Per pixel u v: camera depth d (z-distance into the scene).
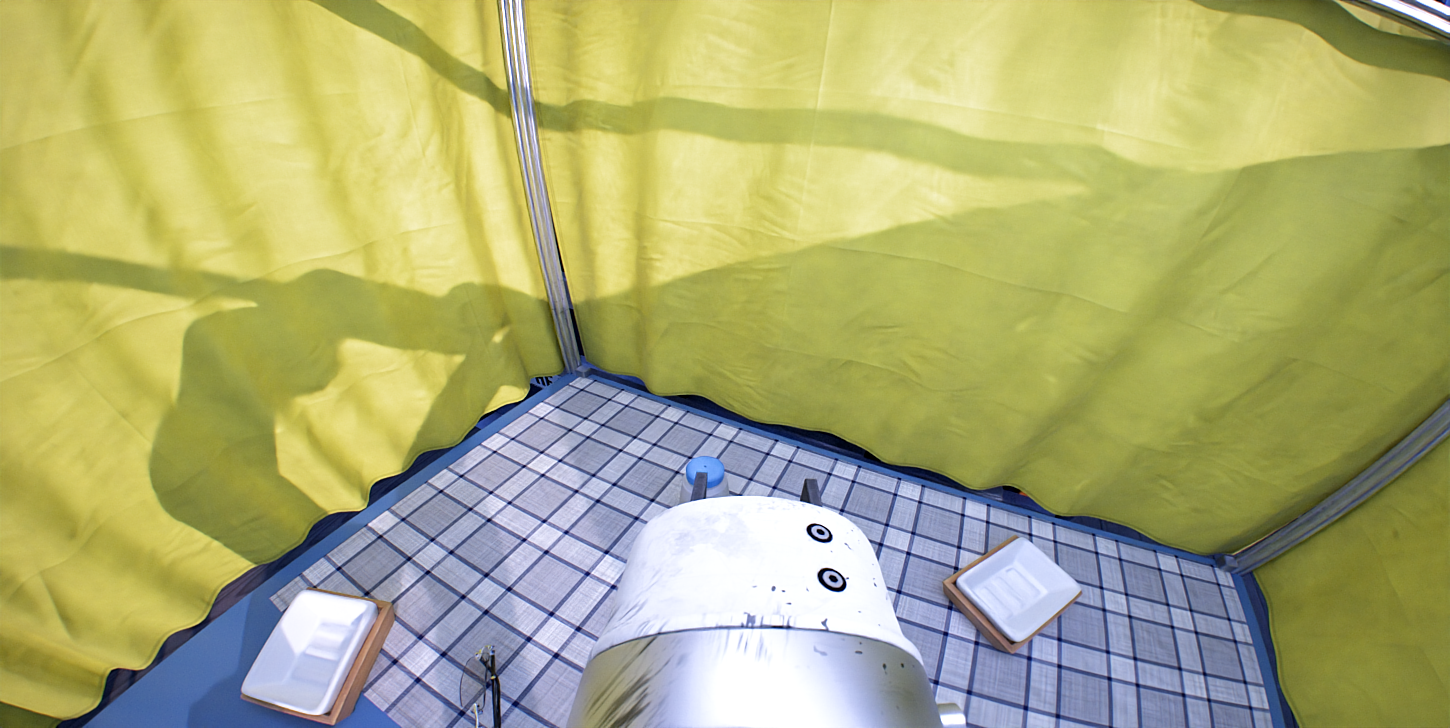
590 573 0.409
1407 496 0.253
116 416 0.216
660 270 0.528
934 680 0.330
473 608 0.360
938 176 0.358
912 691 0.065
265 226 0.293
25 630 0.146
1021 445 0.473
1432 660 0.156
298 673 0.256
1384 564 0.247
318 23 0.251
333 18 0.259
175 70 0.184
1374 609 0.233
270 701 0.218
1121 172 0.291
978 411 0.483
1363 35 0.154
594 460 0.547
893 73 0.311
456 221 0.445
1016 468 0.518
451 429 0.533
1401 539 0.243
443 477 0.496
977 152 0.337
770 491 0.524
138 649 0.224
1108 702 0.298
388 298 0.412
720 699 0.056
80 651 0.181
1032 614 0.356
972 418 0.492
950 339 0.440
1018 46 0.273
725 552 0.101
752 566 0.096
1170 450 0.399
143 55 0.159
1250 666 0.305
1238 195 0.259
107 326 0.207
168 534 0.267
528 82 0.421
